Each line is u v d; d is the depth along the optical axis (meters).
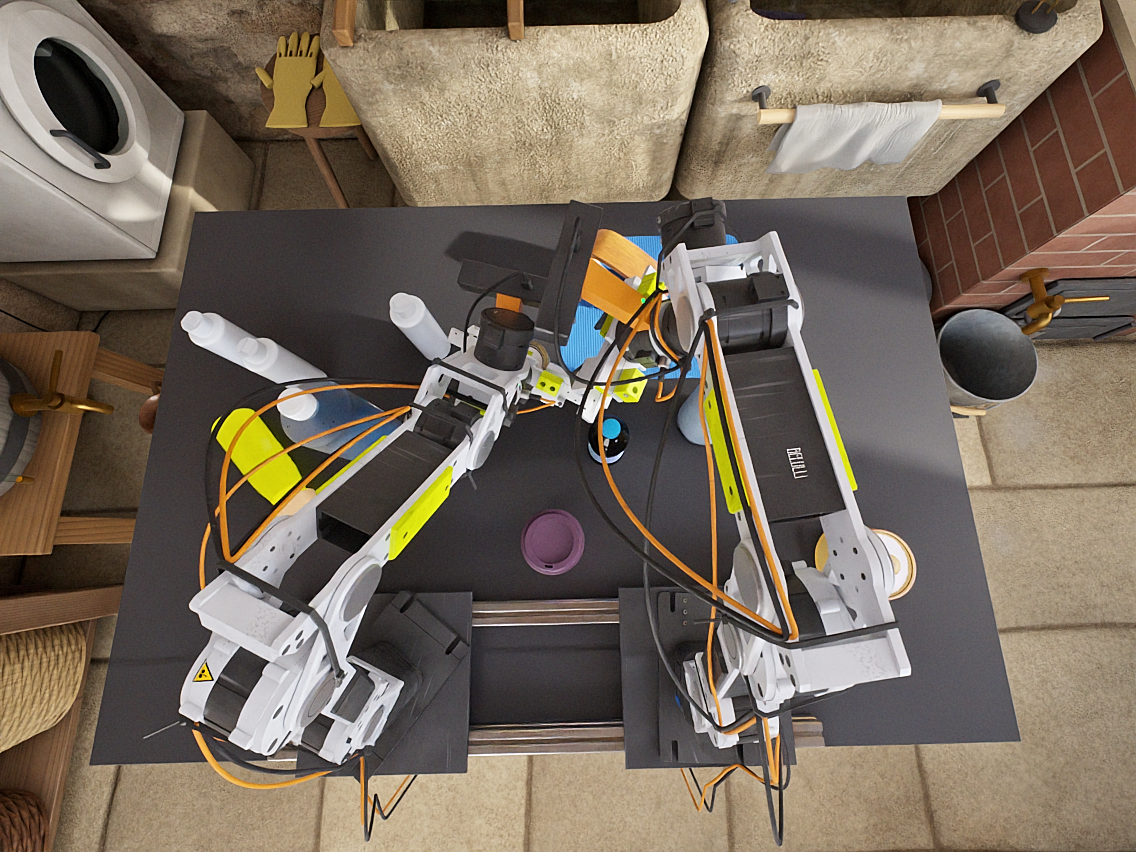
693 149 1.103
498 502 0.763
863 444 0.783
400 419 0.796
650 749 0.649
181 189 1.449
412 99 0.930
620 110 0.967
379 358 0.821
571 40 0.846
